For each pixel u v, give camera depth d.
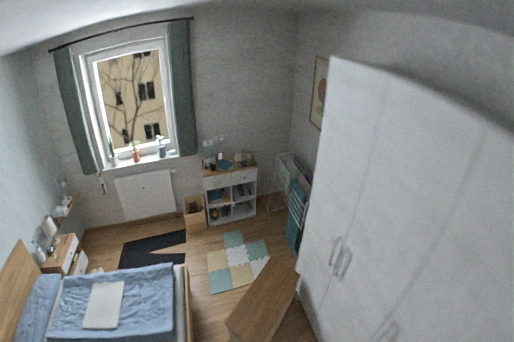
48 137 1.851
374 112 0.917
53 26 1.011
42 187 1.685
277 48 2.532
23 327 0.898
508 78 0.461
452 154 0.527
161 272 1.658
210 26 2.166
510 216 0.309
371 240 1.010
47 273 1.503
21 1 0.400
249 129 2.906
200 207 2.890
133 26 1.777
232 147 2.937
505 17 0.319
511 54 0.421
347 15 1.586
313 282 1.736
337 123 1.236
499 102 0.530
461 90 0.745
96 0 0.872
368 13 1.345
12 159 1.201
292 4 1.790
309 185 2.235
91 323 1.181
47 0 0.539
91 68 1.948
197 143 2.650
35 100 1.576
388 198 0.877
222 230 2.941
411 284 0.746
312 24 2.160
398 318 0.795
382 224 0.924
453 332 0.484
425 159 0.653
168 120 2.603
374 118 0.922
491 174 0.378
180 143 2.519
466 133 0.463
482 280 0.394
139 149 2.614
